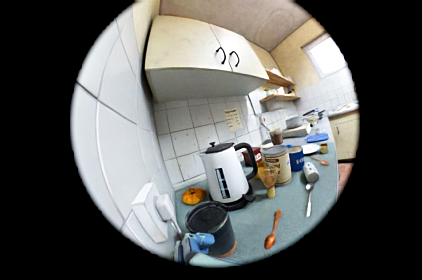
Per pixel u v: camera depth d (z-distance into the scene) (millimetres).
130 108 164
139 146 181
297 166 275
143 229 61
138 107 222
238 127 730
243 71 468
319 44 840
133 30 131
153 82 325
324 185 136
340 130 659
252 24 1065
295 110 1572
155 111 494
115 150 85
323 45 777
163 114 511
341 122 639
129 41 127
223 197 241
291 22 893
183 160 502
